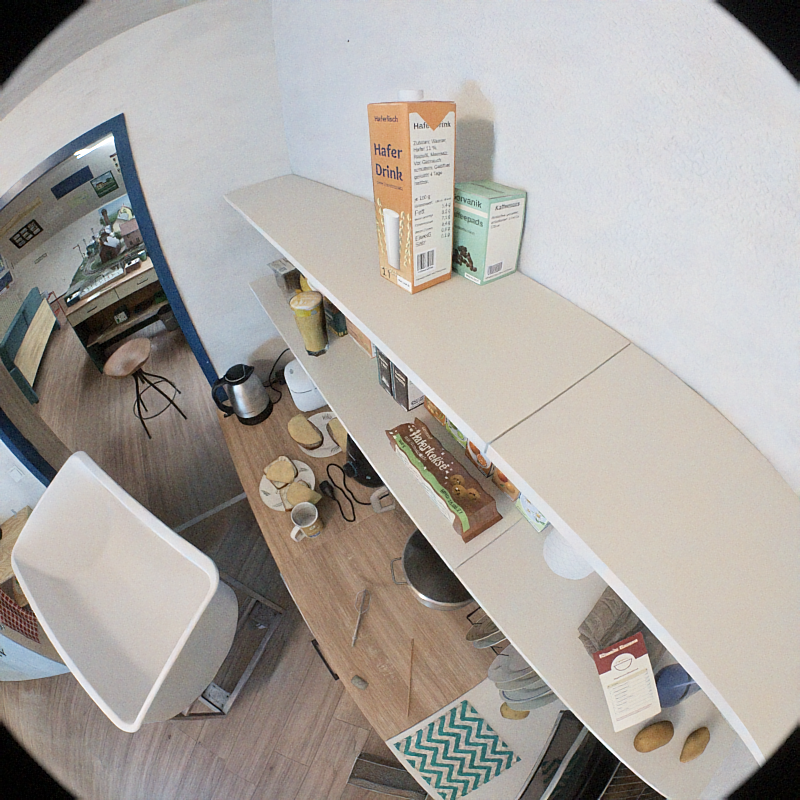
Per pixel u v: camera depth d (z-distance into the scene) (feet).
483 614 2.902
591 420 0.979
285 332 3.256
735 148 0.498
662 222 0.887
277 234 2.044
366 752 3.661
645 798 0.719
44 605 2.305
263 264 3.983
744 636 0.471
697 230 0.788
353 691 2.465
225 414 4.482
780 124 0.249
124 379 9.422
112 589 3.683
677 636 0.543
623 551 0.711
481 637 2.393
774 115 0.246
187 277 3.507
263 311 4.389
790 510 0.661
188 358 9.839
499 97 1.115
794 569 0.524
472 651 2.677
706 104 0.480
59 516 3.358
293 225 2.133
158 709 1.991
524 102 1.044
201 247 3.395
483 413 1.015
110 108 1.732
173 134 2.398
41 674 2.797
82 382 9.528
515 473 0.886
